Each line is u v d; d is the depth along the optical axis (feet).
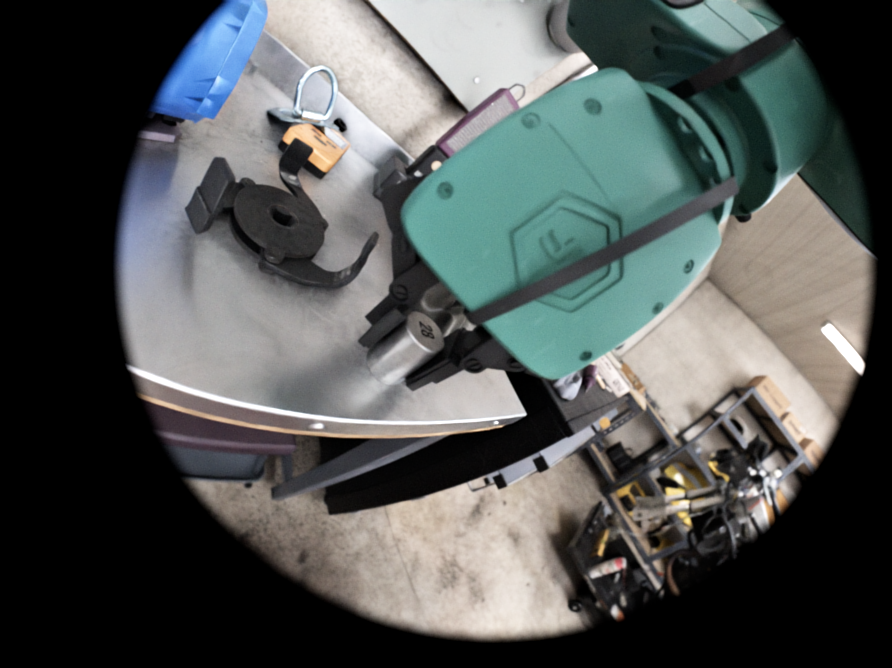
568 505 4.130
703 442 5.719
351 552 1.212
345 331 0.415
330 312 0.413
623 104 0.201
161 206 0.175
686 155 0.206
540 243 0.255
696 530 1.972
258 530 0.802
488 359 0.370
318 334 0.355
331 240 0.561
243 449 0.722
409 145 1.422
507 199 0.242
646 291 0.261
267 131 0.554
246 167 0.402
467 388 0.603
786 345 4.977
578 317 0.277
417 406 0.425
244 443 0.735
